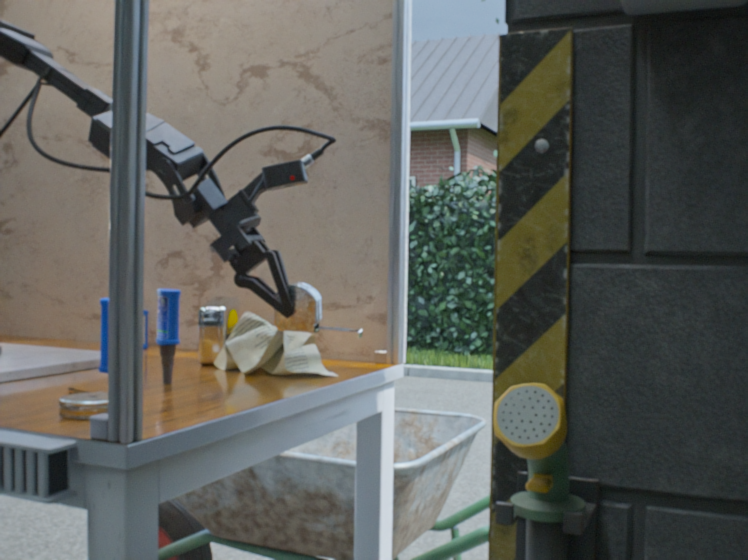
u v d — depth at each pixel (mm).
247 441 790
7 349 1109
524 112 678
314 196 1216
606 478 658
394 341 1152
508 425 561
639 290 646
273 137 1243
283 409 836
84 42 1389
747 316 614
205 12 1290
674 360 636
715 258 628
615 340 655
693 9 620
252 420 779
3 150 1466
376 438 1125
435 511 1924
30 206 1441
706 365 626
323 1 1207
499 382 689
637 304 647
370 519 1130
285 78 1234
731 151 617
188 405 785
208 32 1288
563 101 664
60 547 2699
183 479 693
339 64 1198
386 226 1172
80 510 3116
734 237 617
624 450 652
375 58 1175
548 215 671
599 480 661
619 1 651
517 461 683
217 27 1281
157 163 883
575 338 668
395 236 1150
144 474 644
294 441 881
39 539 2769
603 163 657
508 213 685
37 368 944
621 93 650
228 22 1273
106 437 618
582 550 660
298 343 1104
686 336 632
